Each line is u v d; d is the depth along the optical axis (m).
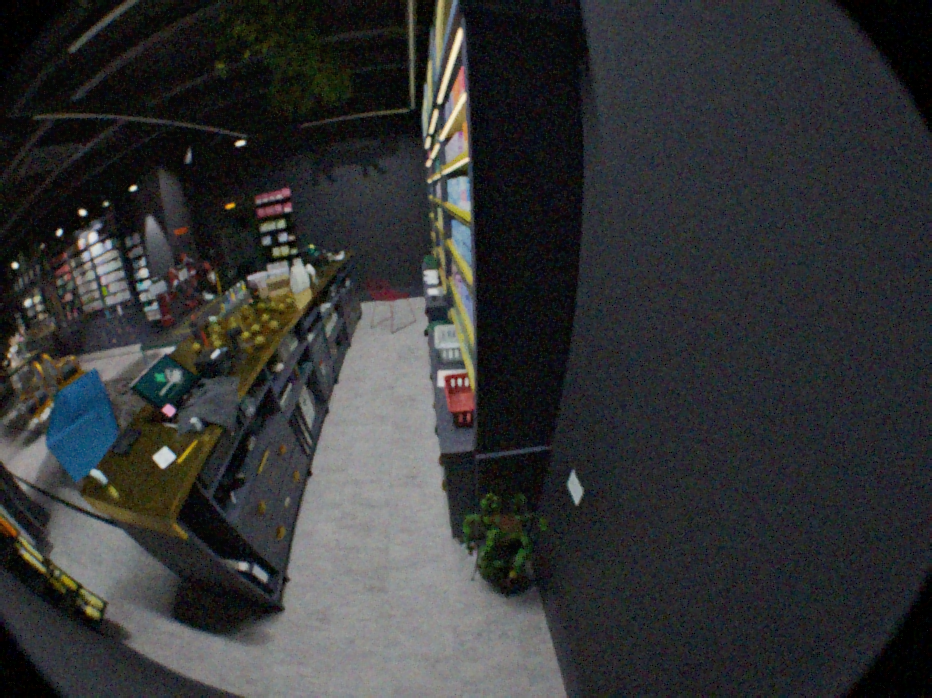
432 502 2.057
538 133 0.722
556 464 1.262
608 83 0.528
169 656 0.729
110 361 4.153
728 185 0.333
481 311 0.977
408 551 1.717
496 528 1.103
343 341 3.924
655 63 0.360
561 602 1.133
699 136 0.352
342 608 1.344
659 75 0.368
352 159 4.346
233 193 4.291
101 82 1.154
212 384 1.441
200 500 1.013
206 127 2.055
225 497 1.277
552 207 0.834
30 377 3.620
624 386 0.748
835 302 0.195
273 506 1.552
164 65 1.805
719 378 0.428
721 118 0.288
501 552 1.159
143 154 2.962
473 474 1.401
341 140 4.180
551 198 0.820
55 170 1.420
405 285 5.563
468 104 0.673
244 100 3.462
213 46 1.984
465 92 0.683
